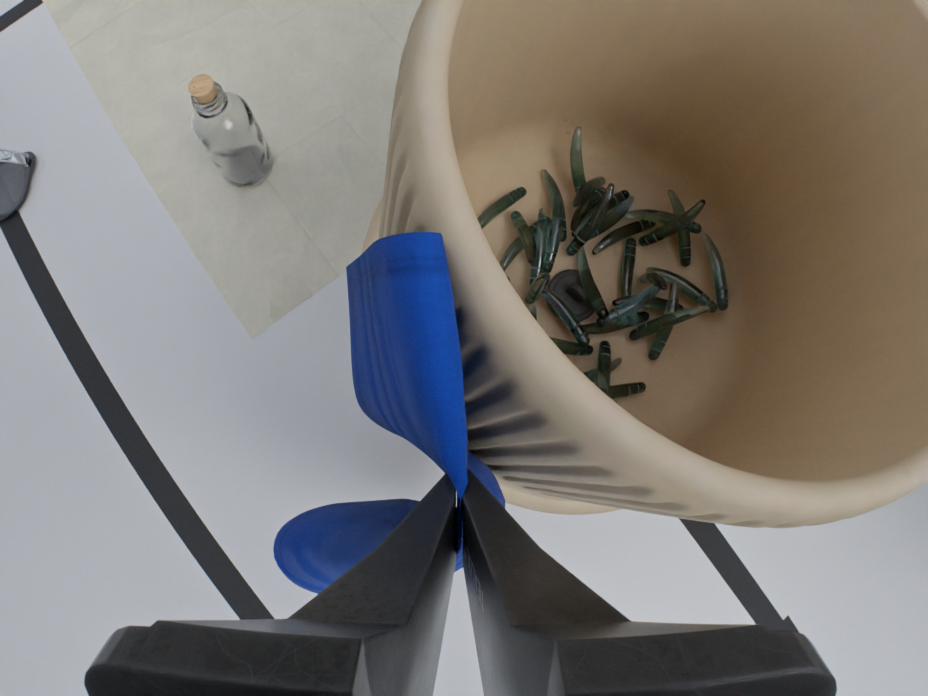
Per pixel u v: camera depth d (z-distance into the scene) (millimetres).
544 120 333
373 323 143
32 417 328
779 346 280
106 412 334
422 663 78
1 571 308
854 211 223
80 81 370
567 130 345
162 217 358
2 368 331
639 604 344
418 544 87
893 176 194
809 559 359
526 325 114
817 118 223
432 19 124
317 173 372
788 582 354
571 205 355
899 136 185
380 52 392
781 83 226
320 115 379
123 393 337
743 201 308
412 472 346
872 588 359
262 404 344
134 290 348
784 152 255
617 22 232
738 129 273
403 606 70
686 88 271
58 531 318
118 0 383
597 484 151
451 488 110
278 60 384
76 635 307
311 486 339
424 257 110
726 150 293
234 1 390
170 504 328
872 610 356
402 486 344
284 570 196
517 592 73
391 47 394
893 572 362
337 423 347
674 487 114
